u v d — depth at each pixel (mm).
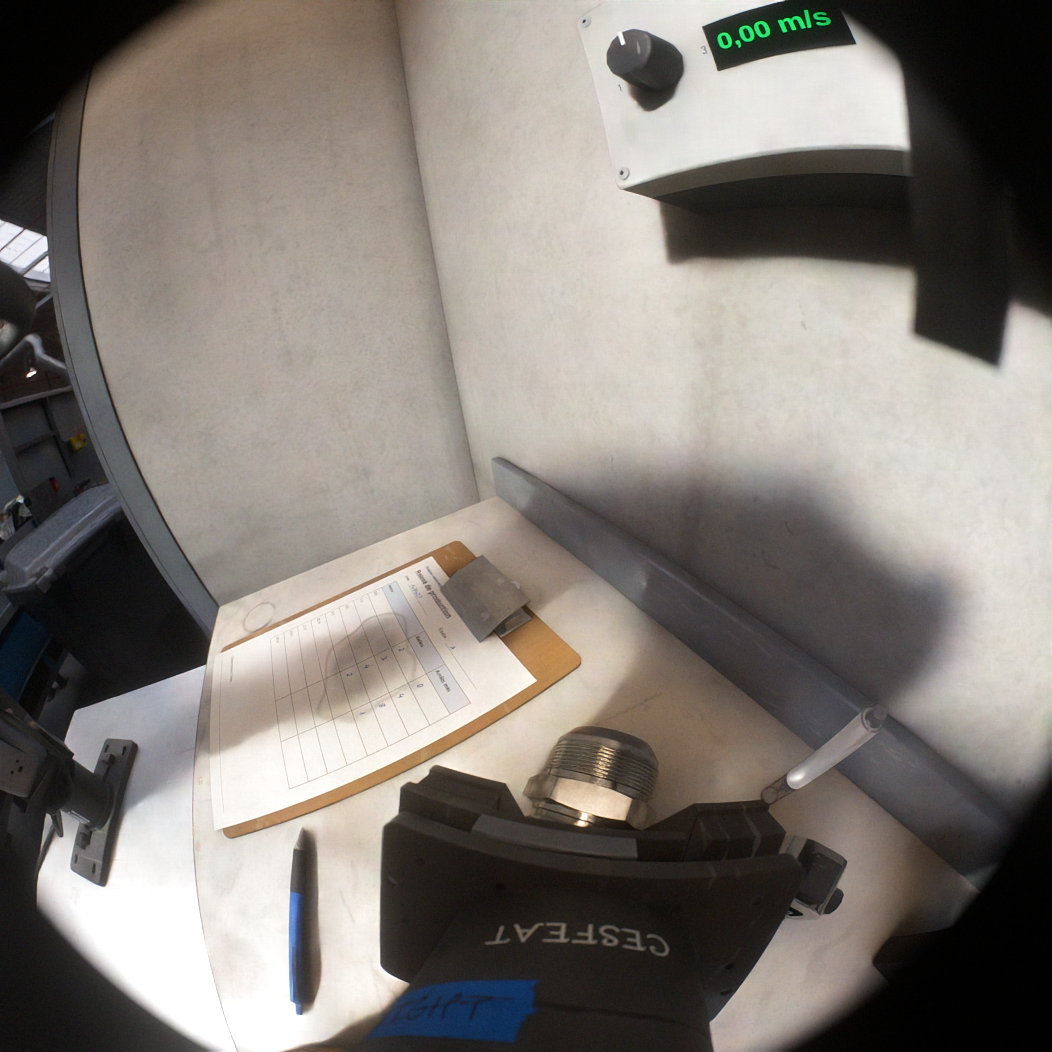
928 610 82
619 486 290
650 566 266
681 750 181
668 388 205
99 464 1472
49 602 481
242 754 197
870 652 116
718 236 124
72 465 1131
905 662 94
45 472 890
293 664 284
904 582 95
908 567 92
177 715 252
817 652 152
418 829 58
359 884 124
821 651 149
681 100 55
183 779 187
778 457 152
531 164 198
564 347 281
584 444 313
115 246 182
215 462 401
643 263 174
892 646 102
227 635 325
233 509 441
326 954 77
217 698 244
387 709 240
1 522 769
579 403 296
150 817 139
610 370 246
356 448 508
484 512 486
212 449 392
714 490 202
